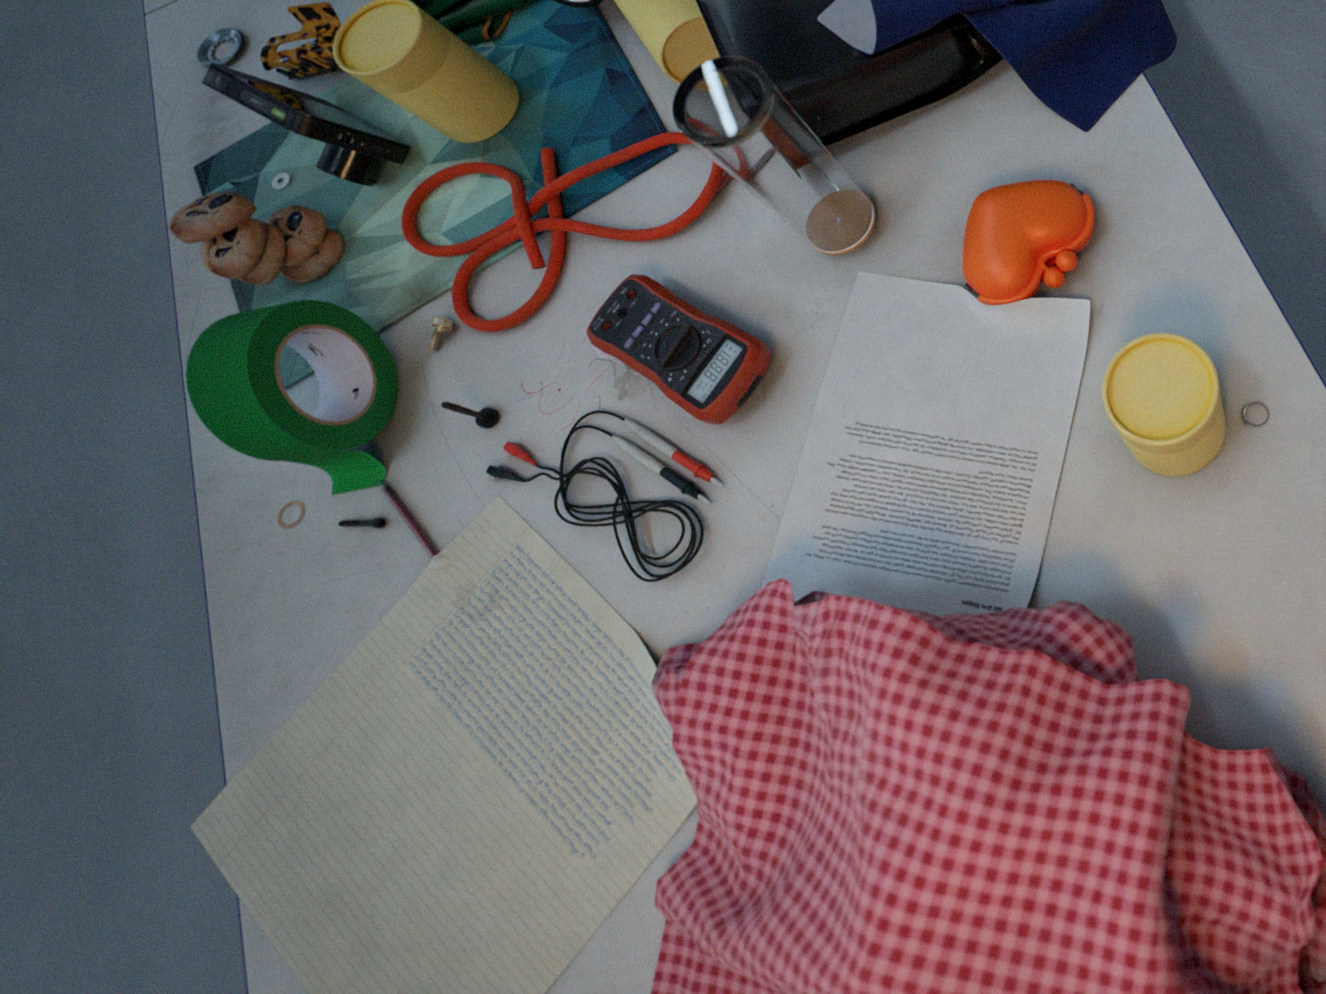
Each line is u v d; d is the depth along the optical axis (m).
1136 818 0.495
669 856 0.658
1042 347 0.752
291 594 0.749
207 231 0.754
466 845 0.673
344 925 0.664
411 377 0.802
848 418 0.749
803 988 0.497
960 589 0.697
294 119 0.781
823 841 0.555
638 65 0.887
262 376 0.688
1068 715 0.535
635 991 0.632
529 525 0.748
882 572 0.707
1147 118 0.812
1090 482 0.714
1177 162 0.795
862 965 0.471
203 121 0.918
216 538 0.772
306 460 0.747
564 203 0.841
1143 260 0.769
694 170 0.842
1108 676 0.574
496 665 0.713
